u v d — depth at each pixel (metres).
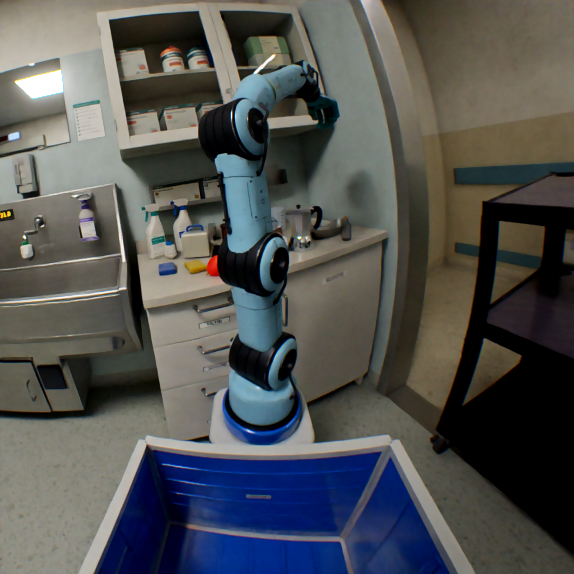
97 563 0.169
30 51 1.286
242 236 0.398
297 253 0.832
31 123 1.293
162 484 0.414
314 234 0.921
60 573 0.331
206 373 0.787
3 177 1.308
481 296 0.339
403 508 0.141
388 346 0.734
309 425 0.375
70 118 1.304
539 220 0.208
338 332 0.794
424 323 0.969
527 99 0.608
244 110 0.364
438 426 0.374
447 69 1.121
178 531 0.385
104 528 0.226
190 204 1.250
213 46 0.976
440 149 1.350
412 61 1.321
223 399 0.498
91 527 0.496
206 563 0.284
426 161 1.350
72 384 1.029
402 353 0.689
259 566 0.247
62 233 1.248
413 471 0.163
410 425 0.507
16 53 1.285
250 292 0.415
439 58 1.159
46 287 1.229
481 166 1.010
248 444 0.383
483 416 0.296
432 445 0.389
